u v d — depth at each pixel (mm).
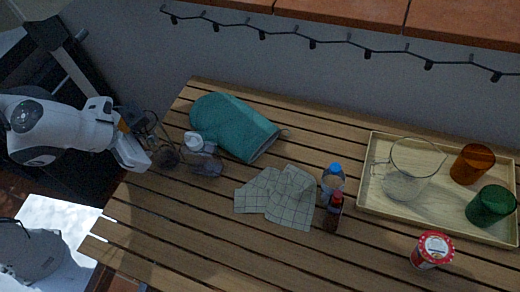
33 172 1827
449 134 952
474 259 767
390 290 754
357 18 810
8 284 1068
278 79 1135
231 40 1068
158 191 966
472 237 775
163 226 906
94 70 1516
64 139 679
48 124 639
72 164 1545
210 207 920
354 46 903
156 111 1697
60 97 1395
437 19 774
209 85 1171
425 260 700
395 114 1055
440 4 801
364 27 820
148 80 1474
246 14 957
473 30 741
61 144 690
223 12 984
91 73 1505
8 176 1993
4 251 910
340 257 807
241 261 830
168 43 1205
